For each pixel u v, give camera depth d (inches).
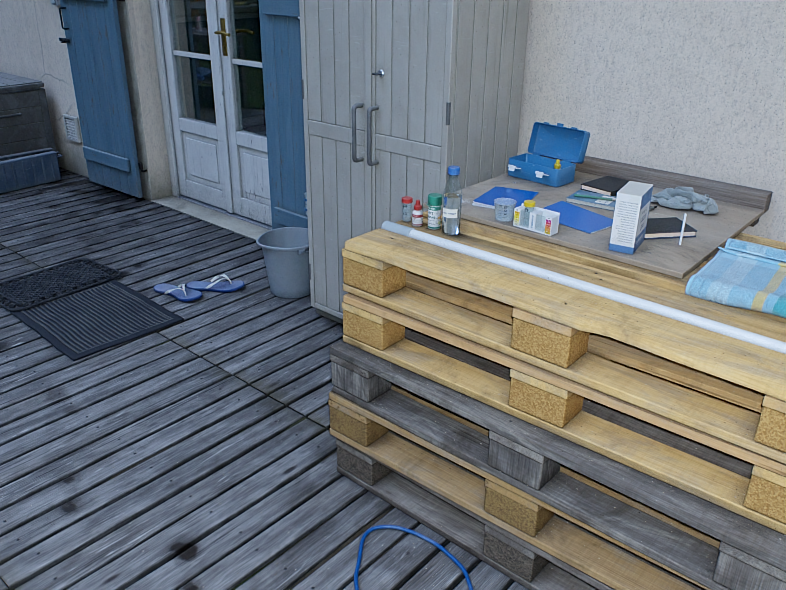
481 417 65.85
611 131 95.27
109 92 170.30
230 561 72.22
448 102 89.01
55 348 110.73
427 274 68.30
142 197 181.41
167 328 117.71
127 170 174.71
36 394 99.40
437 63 88.42
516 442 63.81
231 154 161.86
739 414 55.18
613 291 62.88
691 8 84.03
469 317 69.66
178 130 172.69
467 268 68.26
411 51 90.42
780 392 49.82
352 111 97.49
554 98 99.15
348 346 77.57
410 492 80.58
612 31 90.99
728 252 68.95
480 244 74.03
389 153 98.22
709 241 73.95
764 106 82.22
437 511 77.84
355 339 77.21
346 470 83.68
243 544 74.92
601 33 91.99
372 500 80.68
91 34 167.31
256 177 159.08
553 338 60.86
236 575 70.58
